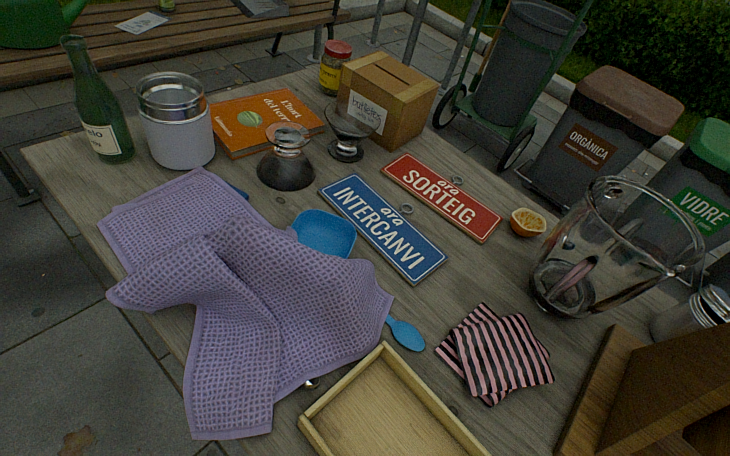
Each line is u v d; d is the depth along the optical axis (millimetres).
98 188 578
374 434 435
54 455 937
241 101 769
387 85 737
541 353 527
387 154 794
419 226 677
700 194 1560
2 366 1034
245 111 750
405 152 812
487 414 484
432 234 671
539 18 1939
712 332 436
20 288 1176
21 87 1750
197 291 416
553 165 1911
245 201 610
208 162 664
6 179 1417
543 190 1894
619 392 516
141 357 1125
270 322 458
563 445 461
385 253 609
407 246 629
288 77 905
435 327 550
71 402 1015
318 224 606
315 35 2413
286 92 826
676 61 3017
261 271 421
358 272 469
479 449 422
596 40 3268
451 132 2324
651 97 1688
